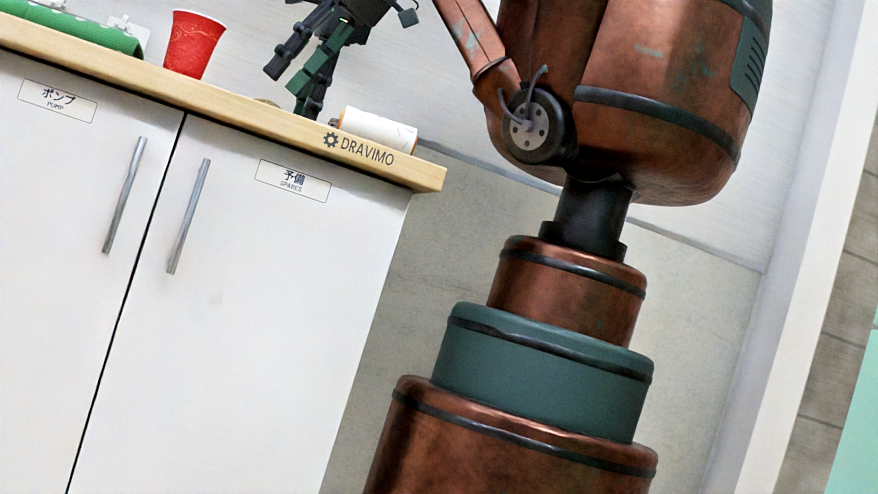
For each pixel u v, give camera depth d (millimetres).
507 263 1524
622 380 1439
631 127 1399
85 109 1348
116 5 2041
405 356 2217
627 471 1401
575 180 1522
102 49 1305
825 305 2380
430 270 2230
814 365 2513
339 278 1448
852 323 2545
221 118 1379
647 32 1394
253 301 1415
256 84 2123
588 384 1415
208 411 1399
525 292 1481
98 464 1358
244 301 1412
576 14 1394
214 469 1402
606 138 1410
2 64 1317
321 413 1443
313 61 1591
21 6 1363
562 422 1406
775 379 2342
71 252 1346
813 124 2469
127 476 1369
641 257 2370
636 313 1519
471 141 2254
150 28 2061
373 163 1408
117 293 1364
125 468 1368
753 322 2459
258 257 1416
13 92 1321
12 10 1359
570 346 1412
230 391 1408
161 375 1381
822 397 2522
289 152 1426
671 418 2399
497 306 1512
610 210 1529
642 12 1397
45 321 1337
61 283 1343
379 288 1464
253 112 1362
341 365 1450
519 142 1441
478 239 2259
